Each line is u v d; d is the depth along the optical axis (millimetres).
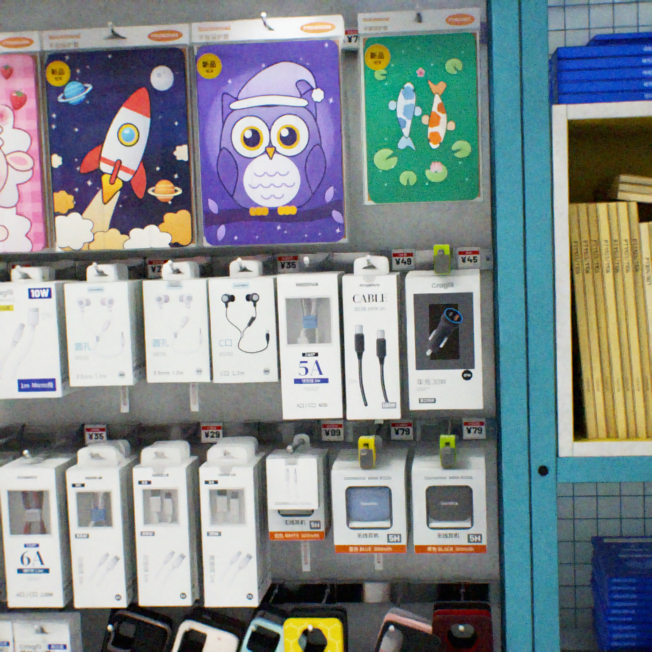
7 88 1684
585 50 1436
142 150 1673
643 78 1432
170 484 1697
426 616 1896
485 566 1879
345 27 1828
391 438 1851
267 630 1924
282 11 1835
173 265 1659
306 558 1788
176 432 1886
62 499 1723
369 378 1648
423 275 1634
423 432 1847
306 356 1649
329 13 1828
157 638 1758
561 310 1454
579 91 1441
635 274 1466
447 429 1728
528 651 1492
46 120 1721
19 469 1700
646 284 1463
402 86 1629
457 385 1637
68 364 1723
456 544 1649
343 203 1660
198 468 1772
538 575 1483
